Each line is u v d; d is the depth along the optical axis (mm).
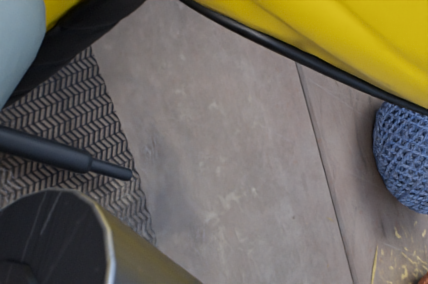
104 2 143
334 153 444
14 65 88
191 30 365
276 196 397
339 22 112
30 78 176
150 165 333
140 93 334
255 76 398
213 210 358
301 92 427
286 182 405
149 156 333
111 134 317
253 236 378
